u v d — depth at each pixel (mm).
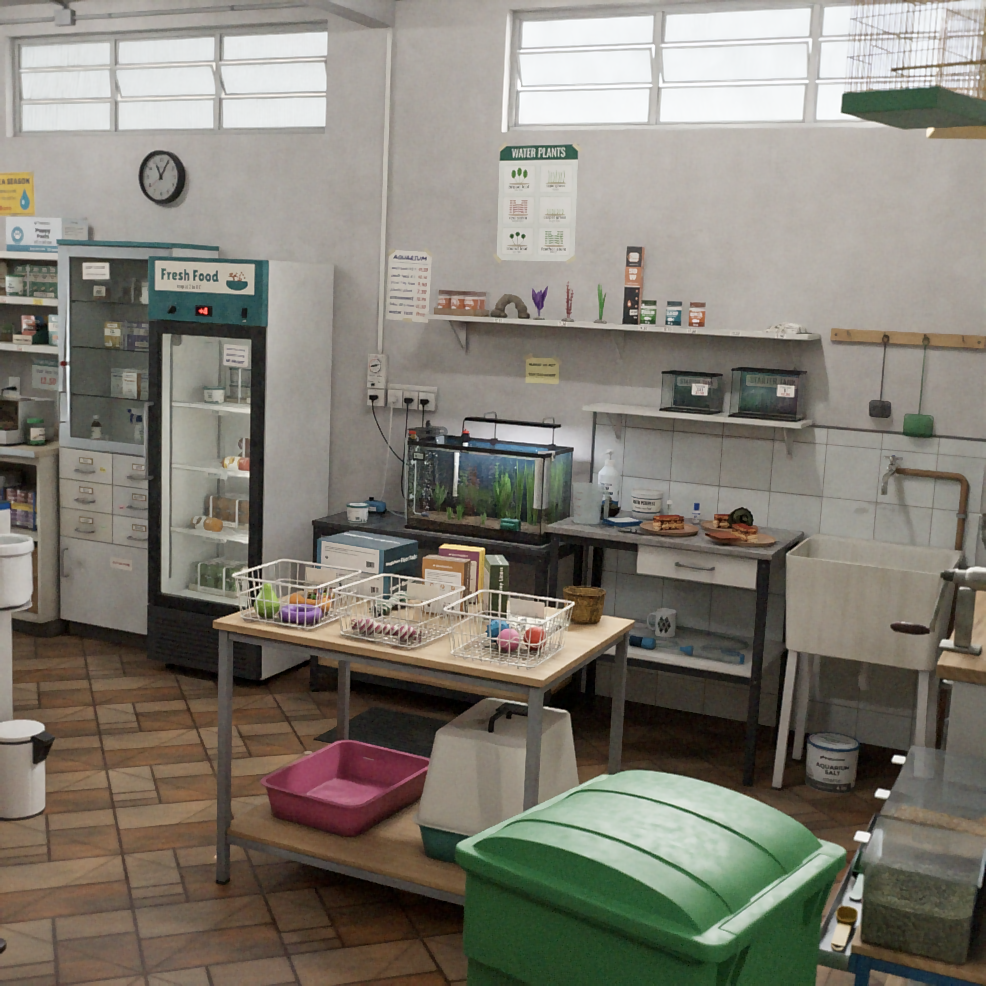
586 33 5218
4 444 6118
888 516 4869
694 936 1996
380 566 3939
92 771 4577
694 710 5290
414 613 3828
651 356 5194
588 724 5300
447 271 5533
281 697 5473
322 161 5728
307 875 3851
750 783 4694
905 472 4798
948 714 4863
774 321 4970
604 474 5168
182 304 5449
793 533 4953
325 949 3430
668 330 4919
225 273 5338
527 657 3296
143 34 6119
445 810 3557
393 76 5530
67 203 6365
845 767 4650
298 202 5805
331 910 3644
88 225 6326
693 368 5127
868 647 4458
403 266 5617
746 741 4682
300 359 5573
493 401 5514
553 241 5310
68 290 5965
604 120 5229
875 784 4777
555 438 5414
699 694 5273
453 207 5485
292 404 5554
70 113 6375
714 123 5040
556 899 2142
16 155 6465
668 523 4859
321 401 5758
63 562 6137
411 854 3629
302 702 5420
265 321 5313
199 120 6058
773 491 5043
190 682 5621
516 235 5376
